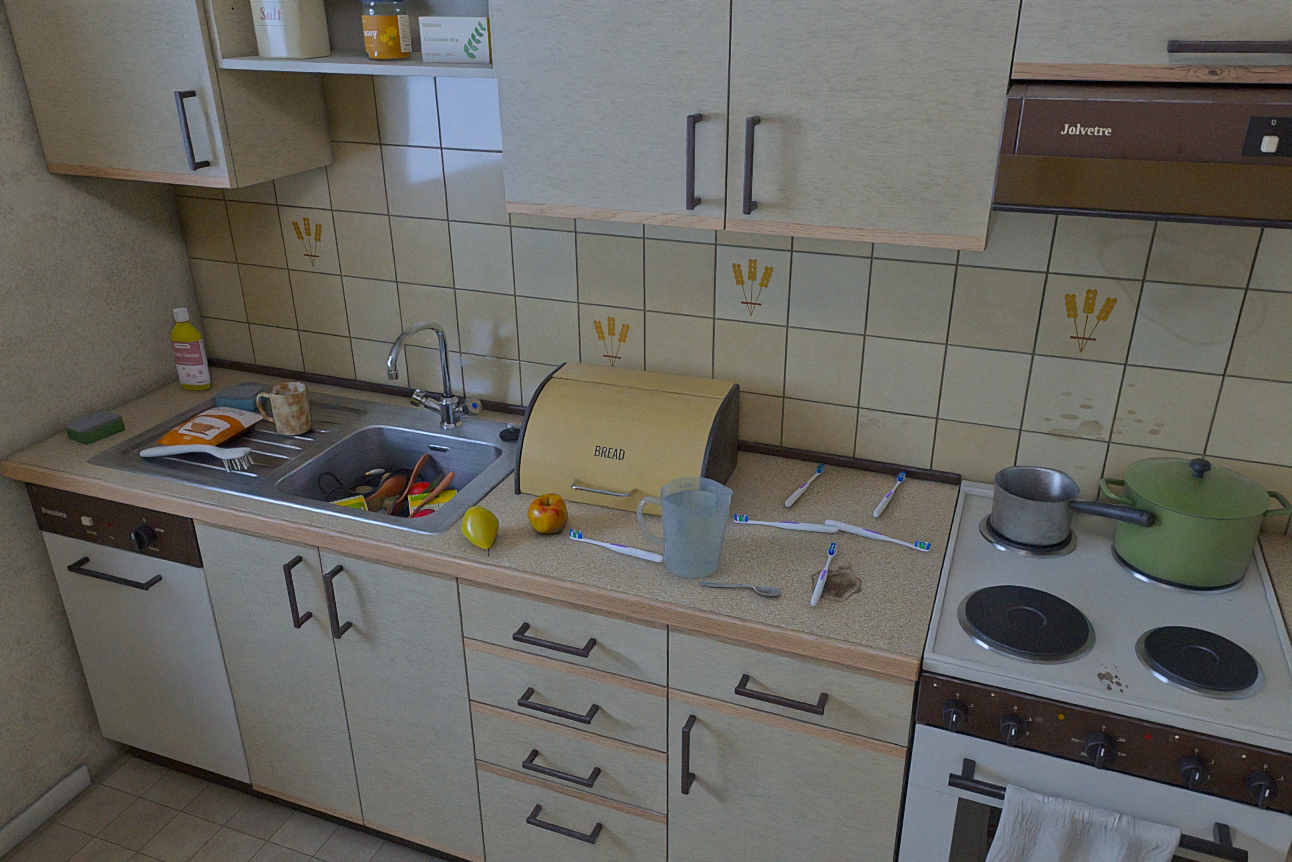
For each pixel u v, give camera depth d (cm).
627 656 169.3
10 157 202.1
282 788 221.9
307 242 231.6
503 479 198.9
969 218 145.8
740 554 172.9
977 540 177.1
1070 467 186.8
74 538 213.6
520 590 169.3
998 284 178.4
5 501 211.9
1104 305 173.3
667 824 182.3
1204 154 119.8
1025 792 142.3
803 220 154.9
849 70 143.8
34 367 213.4
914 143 144.5
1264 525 178.2
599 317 211.0
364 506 207.1
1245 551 159.5
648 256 201.3
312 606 194.0
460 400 232.3
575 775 185.6
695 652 163.4
